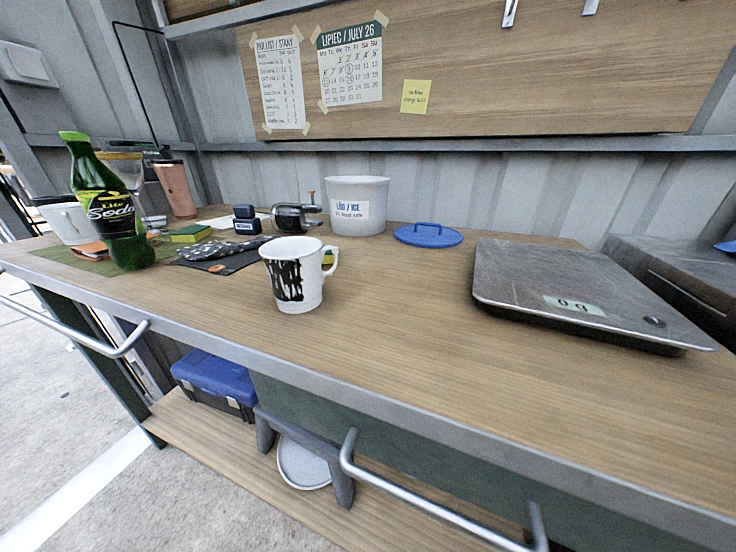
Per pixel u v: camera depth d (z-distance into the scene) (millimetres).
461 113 596
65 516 756
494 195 710
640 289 325
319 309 328
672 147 512
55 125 638
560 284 336
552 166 631
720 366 243
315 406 282
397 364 242
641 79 469
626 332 246
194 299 347
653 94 471
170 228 684
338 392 231
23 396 1132
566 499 196
